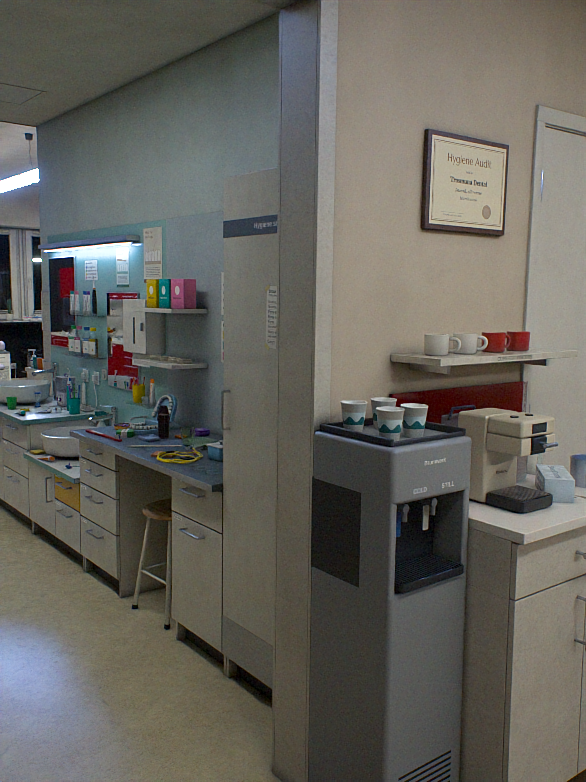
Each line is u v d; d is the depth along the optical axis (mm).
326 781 2165
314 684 2180
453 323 2450
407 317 2315
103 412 4837
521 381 2691
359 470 1966
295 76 2072
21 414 4715
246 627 2795
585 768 2300
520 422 2097
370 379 2246
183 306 3781
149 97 4203
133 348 4283
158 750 2496
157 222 4220
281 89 2125
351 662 2043
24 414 4726
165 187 4132
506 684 2030
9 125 7563
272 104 3330
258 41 3380
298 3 2042
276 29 3273
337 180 2086
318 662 2158
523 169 2587
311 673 2187
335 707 2110
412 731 2018
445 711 2097
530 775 2116
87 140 4891
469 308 2492
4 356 11683
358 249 2161
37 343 12325
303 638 2212
